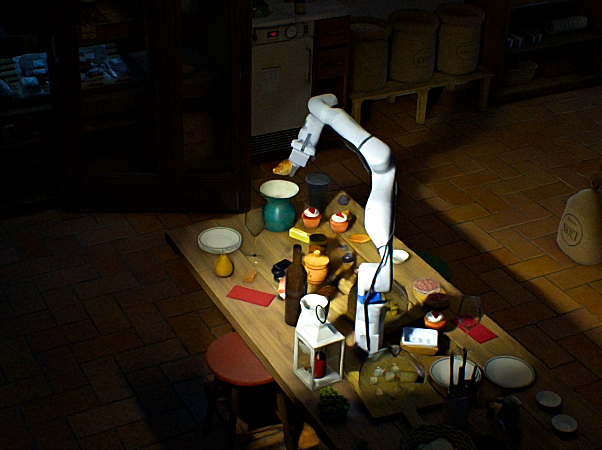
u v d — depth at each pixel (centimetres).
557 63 718.3
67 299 494.5
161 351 461.4
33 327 474.3
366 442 299.2
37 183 564.4
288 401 434.5
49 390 436.2
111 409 426.9
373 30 651.7
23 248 533.1
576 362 462.1
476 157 638.1
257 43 579.9
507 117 691.4
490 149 648.3
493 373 330.9
